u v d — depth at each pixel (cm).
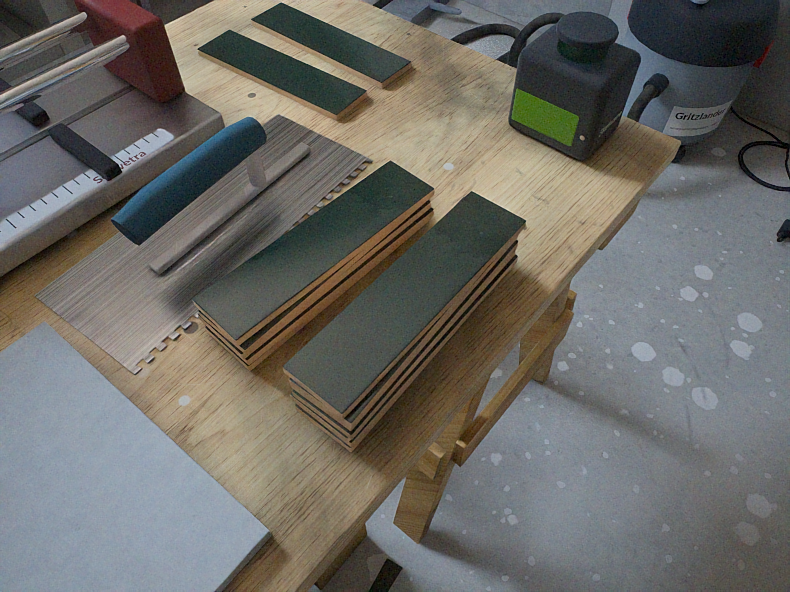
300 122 59.8
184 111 56.0
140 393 41.9
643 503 111.0
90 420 39.6
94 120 55.2
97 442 38.7
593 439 118.4
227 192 53.5
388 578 102.6
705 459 116.0
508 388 88.2
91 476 37.4
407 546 106.4
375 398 36.7
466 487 112.7
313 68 64.0
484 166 55.9
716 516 109.6
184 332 44.9
